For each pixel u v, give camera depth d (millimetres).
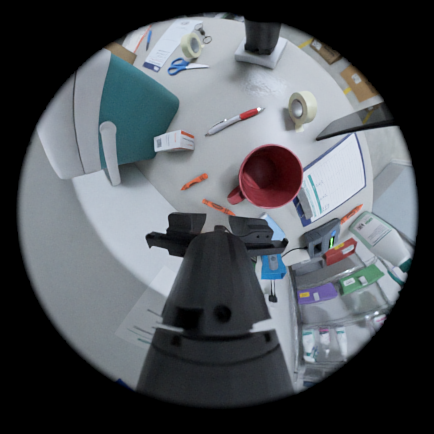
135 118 76
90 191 106
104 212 127
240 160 162
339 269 351
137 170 260
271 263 201
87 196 97
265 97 76
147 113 85
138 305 85
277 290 424
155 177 258
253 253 78
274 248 77
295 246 223
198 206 262
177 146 134
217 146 159
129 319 54
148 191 260
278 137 112
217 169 187
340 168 78
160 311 102
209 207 251
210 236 59
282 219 196
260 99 81
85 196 92
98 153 63
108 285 68
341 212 114
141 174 267
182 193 256
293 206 169
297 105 56
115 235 130
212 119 128
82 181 88
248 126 120
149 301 104
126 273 109
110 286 70
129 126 80
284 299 410
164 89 66
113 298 61
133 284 106
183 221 88
